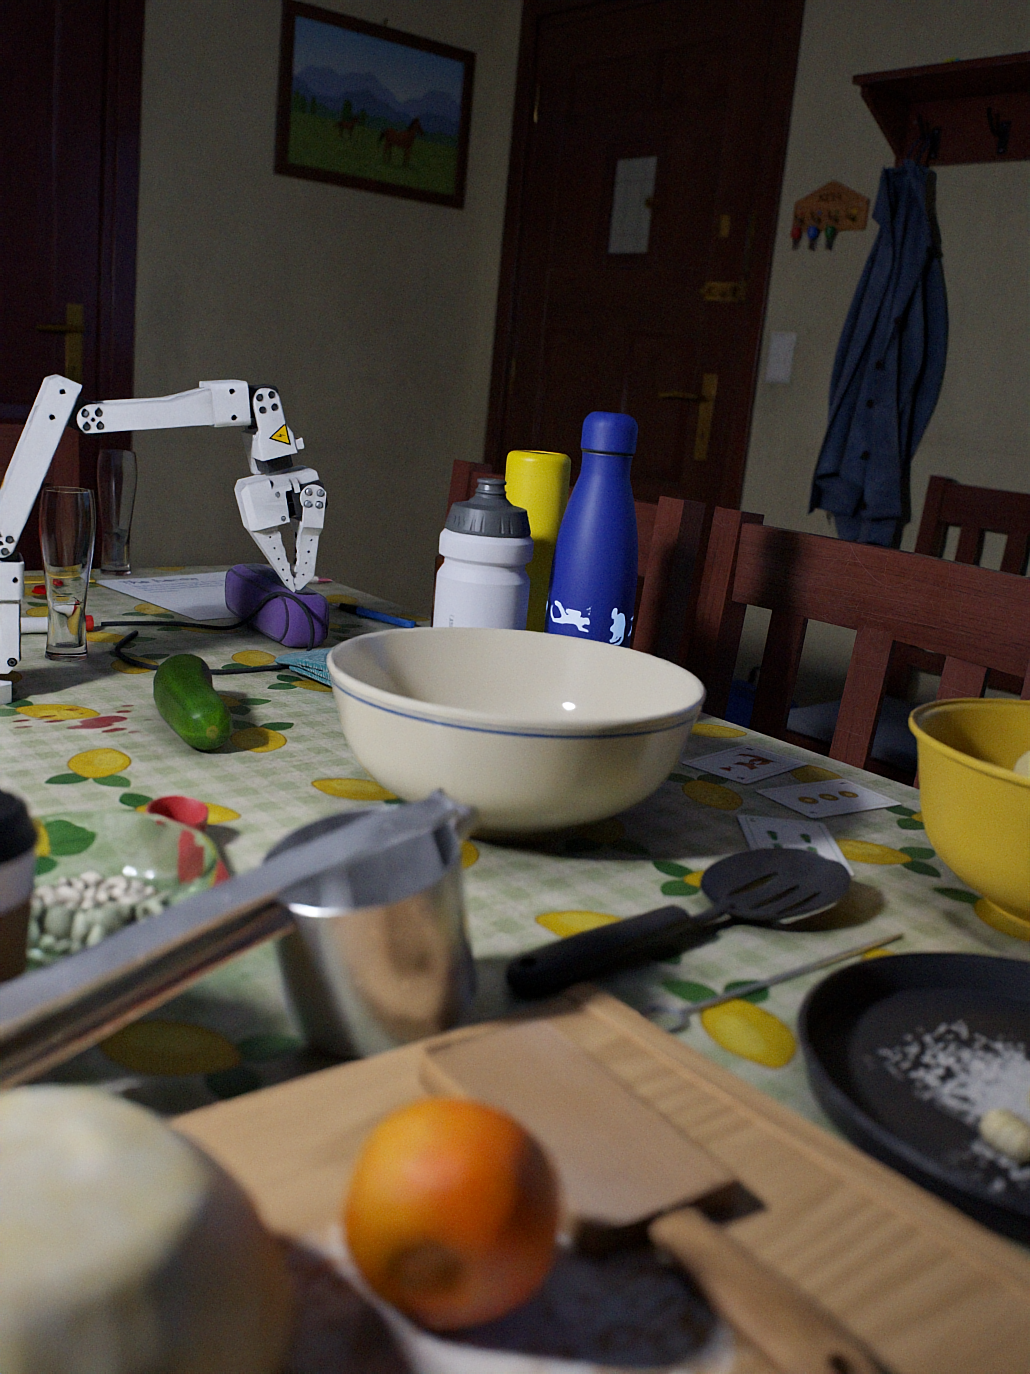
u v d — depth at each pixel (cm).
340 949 47.7
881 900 71.9
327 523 357.0
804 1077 52.0
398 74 333.6
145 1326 26.6
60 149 287.1
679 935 64.8
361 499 362.2
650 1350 33.7
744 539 122.6
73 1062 48.0
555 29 336.2
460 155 351.6
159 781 80.4
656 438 320.5
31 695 96.9
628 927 61.0
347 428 353.3
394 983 48.6
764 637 296.9
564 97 335.8
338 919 47.2
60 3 278.7
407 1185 31.8
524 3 342.3
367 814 54.9
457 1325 33.2
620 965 60.8
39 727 89.1
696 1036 54.6
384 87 332.0
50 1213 27.6
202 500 330.7
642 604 133.5
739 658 303.7
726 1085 47.2
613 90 321.5
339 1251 36.5
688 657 127.7
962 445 251.5
